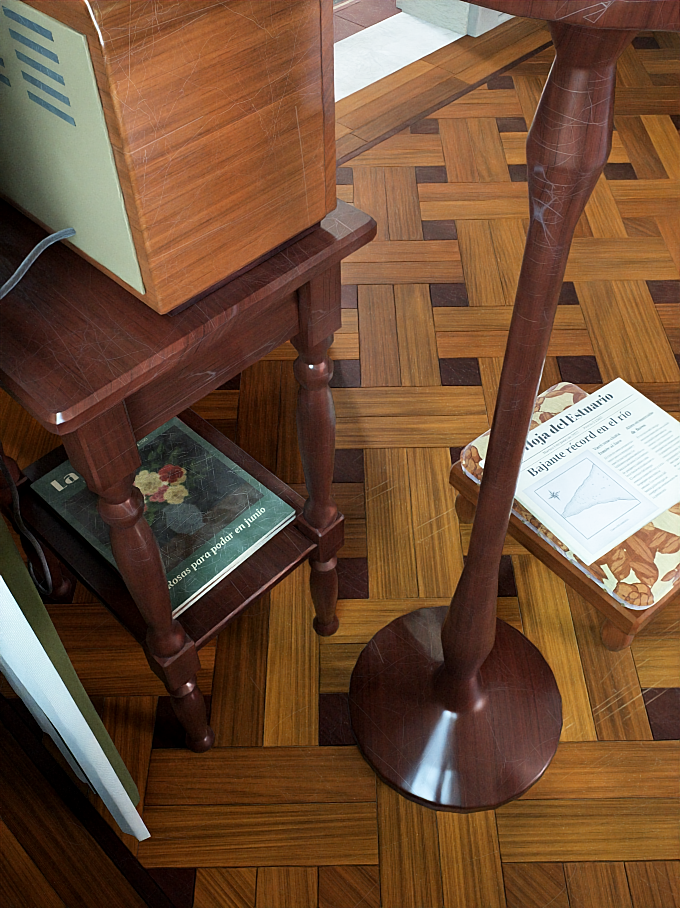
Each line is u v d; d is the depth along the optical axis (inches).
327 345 33.46
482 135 87.58
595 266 73.40
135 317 26.52
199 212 24.49
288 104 24.77
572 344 67.06
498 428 30.03
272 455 60.00
